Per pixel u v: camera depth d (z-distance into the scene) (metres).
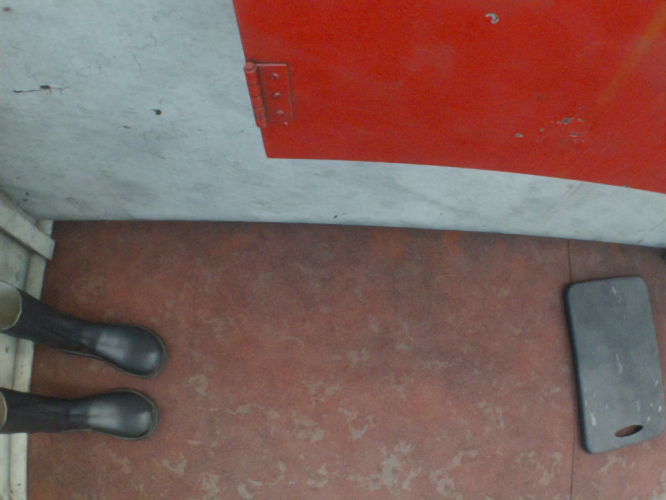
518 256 1.148
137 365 1.058
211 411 1.080
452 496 1.022
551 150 0.367
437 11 0.241
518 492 1.017
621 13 0.210
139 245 1.175
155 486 1.040
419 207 1.056
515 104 0.316
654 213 0.955
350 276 1.145
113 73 0.637
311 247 1.163
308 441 1.061
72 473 1.046
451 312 1.120
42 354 1.115
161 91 0.687
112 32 0.552
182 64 0.627
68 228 1.192
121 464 1.052
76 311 1.139
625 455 1.023
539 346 1.096
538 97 0.303
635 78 0.261
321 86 0.318
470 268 1.143
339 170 0.919
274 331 1.119
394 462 1.045
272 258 1.159
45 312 0.865
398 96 0.323
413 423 1.064
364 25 0.258
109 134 0.802
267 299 1.136
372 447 1.054
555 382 1.074
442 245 1.158
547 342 1.097
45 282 1.159
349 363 1.099
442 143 0.377
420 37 0.263
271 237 1.171
